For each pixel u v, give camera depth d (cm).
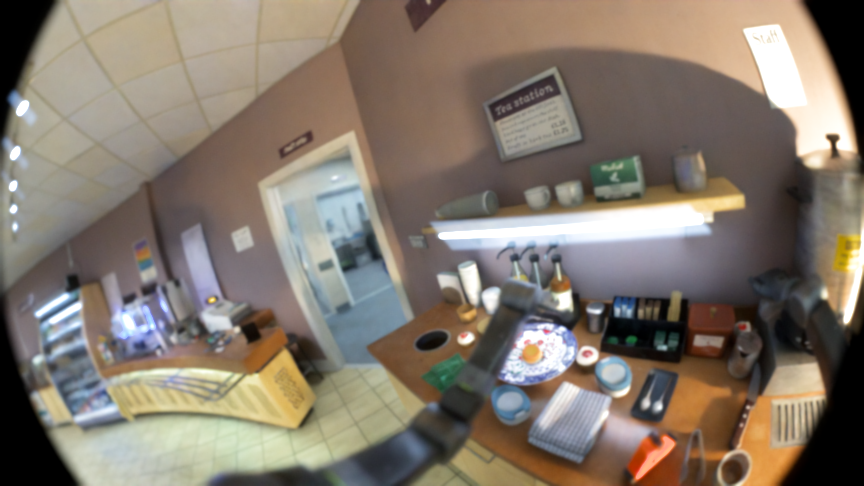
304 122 183.0
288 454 115.5
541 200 70.4
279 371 156.2
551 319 79.5
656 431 25.2
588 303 77.2
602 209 49.2
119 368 97.0
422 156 130.4
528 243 83.3
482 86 86.4
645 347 49.5
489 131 92.1
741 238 29.7
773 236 19.7
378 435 135.2
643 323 52.3
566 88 62.4
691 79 31.2
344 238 701.7
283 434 137.4
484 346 40.5
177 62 85.2
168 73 86.5
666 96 39.3
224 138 201.2
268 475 12.4
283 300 223.7
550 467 31.6
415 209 152.4
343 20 138.8
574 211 56.3
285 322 228.3
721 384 21.4
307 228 384.8
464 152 106.4
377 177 179.0
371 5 117.4
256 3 84.8
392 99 134.3
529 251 95.6
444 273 132.5
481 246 117.2
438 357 87.6
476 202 89.4
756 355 14.9
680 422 22.6
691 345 35.7
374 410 162.9
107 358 97.0
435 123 114.1
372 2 115.6
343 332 322.2
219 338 161.3
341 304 407.8
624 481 19.3
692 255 44.4
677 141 41.3
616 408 37.8
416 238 160.8
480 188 106.2
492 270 116.2
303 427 147.1
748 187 25.8
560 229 61.4
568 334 68.6
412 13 96.1
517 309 42.8
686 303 45.2
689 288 46.0
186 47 79.7
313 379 219.0
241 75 144.5
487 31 73.9
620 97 50.4
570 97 62.6
